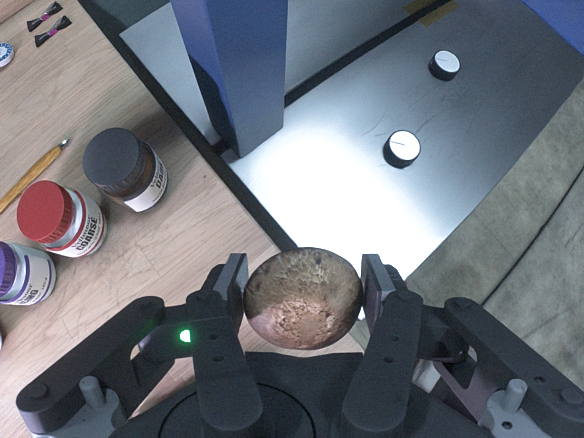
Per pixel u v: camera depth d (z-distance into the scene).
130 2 0.627
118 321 0.101
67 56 0.410
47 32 0.414
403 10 0.586
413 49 0.564
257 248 0.358
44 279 0.314
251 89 0.369
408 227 0.491
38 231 0.267
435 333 0.106
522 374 0.073
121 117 0.389
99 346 0.088
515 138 0.532
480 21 0.592
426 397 0.072
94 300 0.341
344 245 0.483
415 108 0.536
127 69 0.404
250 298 0.137
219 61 0.293
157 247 0.356
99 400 0.075
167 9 0.573
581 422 0.056
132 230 0.359
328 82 0.541
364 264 0.149
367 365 0.076
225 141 0.507
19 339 0.326
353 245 0.484
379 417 0.058
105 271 0.348
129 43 0.554
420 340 0.109
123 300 0.342
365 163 0.511
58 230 0.274
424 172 0.511
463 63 0.563
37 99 0.394
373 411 0.060
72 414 0.071
